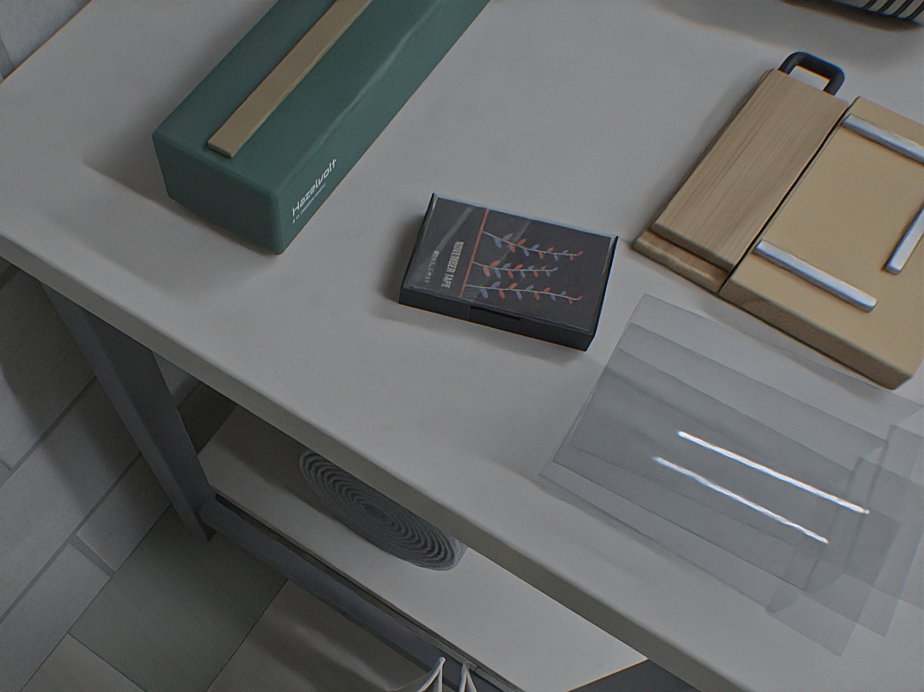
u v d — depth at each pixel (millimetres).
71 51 520
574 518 392
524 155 477
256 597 1157
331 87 428
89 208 472
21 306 672
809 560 380
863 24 509
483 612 979
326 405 419
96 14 532
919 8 480
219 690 1109
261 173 407
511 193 467
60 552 986
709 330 429
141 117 497
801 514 389
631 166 472
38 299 685
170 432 850
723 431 407
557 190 467
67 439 852
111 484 1000
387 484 421
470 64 506
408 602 986
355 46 439
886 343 405
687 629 370
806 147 453
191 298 446
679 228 435
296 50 433
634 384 418
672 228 435
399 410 416
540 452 405
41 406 776
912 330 407
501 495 397
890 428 405
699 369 420
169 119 423
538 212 461
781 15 514
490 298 422
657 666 569
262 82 425
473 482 400
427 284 426
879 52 500
